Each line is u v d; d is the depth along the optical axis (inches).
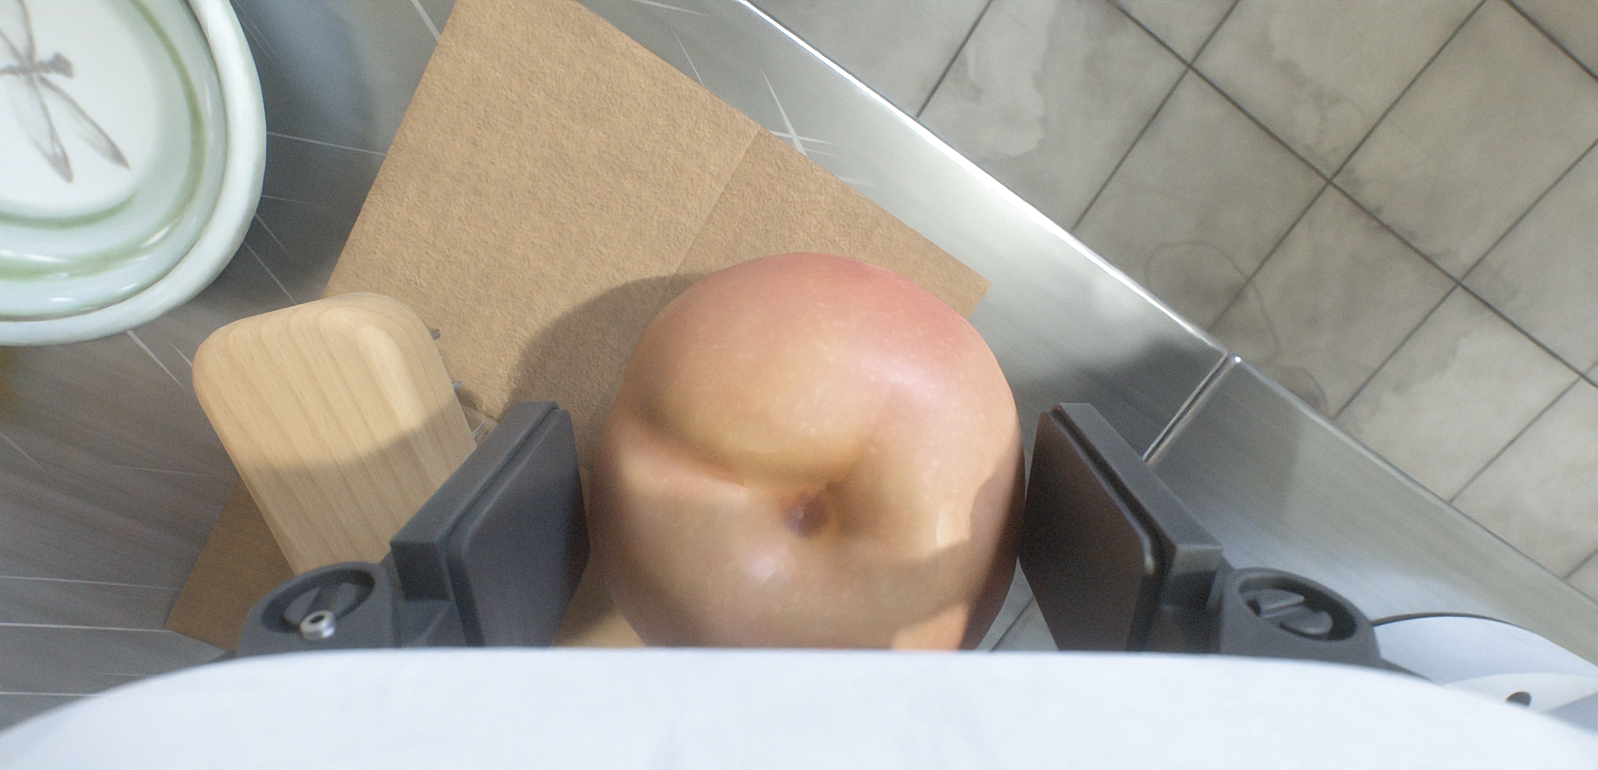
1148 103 39.24
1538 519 49.54
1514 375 46.05
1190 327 6.66
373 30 5.42
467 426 5.51
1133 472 3.37
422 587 2.93
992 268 6.34
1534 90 40.65
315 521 4.97
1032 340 6.57
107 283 5.28
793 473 3.70
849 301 3.89
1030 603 7.55
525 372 6.13
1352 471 7.26
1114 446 3.62
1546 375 46.20
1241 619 2.55
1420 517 7.48
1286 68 39.22
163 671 6.95
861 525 3.74
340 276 5.78
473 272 5.85
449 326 5.96
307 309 4.59
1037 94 38.67
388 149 5.68
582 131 5.58
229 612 6.62
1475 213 42.58
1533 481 48.58
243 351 4.58
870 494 3.68
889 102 5.89
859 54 37.40
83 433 6.20
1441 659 7.26
